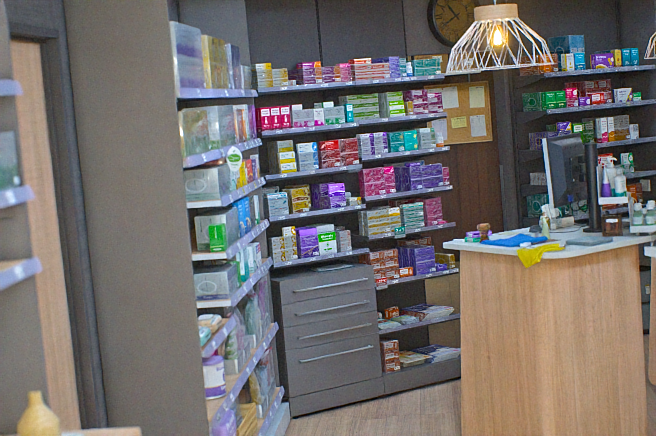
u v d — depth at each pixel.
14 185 2.944
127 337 4.285
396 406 6.343
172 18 5.873
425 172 6.685
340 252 6.428
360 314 6.425
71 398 4.106
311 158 6.291
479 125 11.362
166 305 4.259
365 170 6.472
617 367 5.120
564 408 4.959
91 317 4.232
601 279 5.041
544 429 4.988
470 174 11.436
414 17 7.051
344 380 6.391
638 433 5.215
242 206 5.439
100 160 4.220
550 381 4.948
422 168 6.672
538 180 7.352
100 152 4.217
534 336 4.960
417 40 7.069
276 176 6.165
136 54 4.166
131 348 4.288
